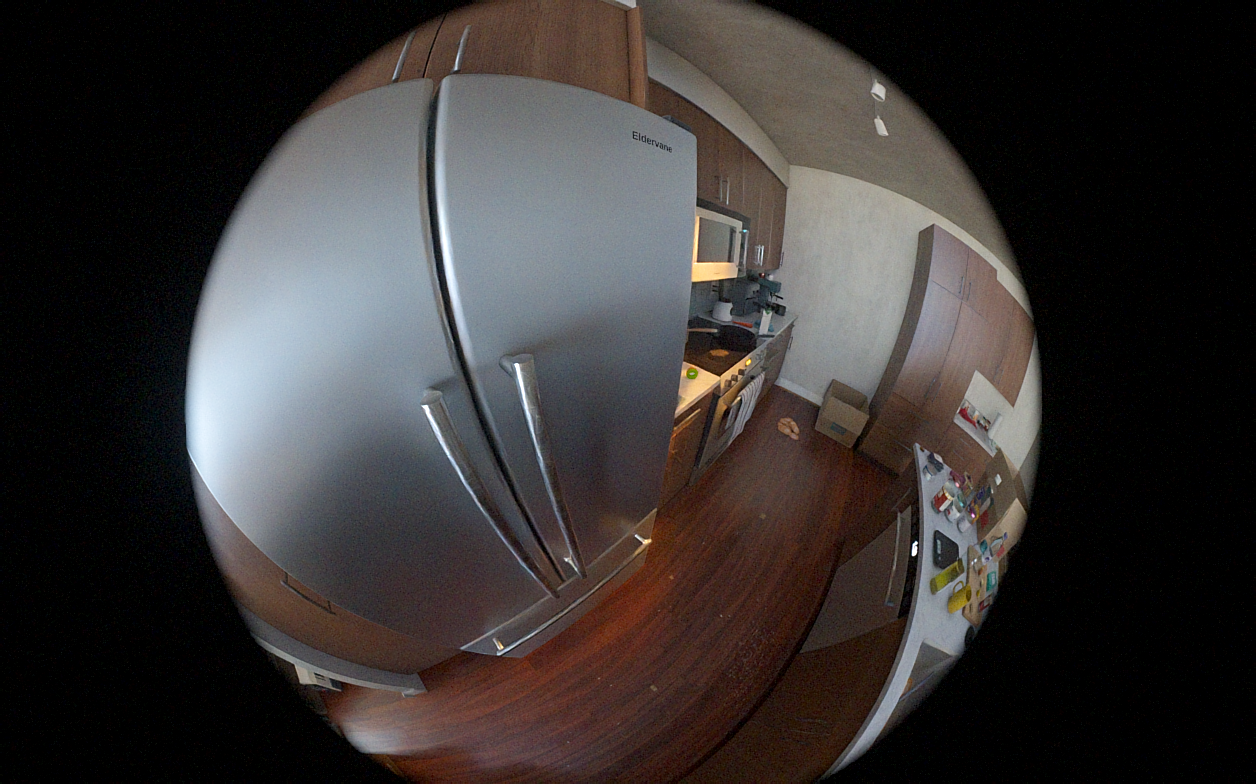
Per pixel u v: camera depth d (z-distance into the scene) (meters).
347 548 0.184
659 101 0.554
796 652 0.749
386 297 0.157
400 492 0.233
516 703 0.639
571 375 0.354
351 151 0.056
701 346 1.485
